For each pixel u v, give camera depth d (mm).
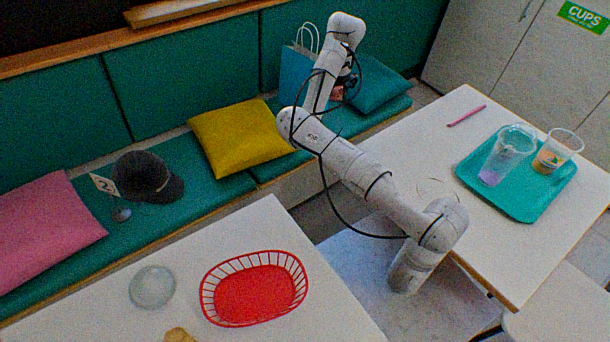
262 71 1630
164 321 755
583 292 1188
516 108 2151
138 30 1187
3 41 1026
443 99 1318
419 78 2679
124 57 1198
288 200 1684
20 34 1040
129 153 1252
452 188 1051
